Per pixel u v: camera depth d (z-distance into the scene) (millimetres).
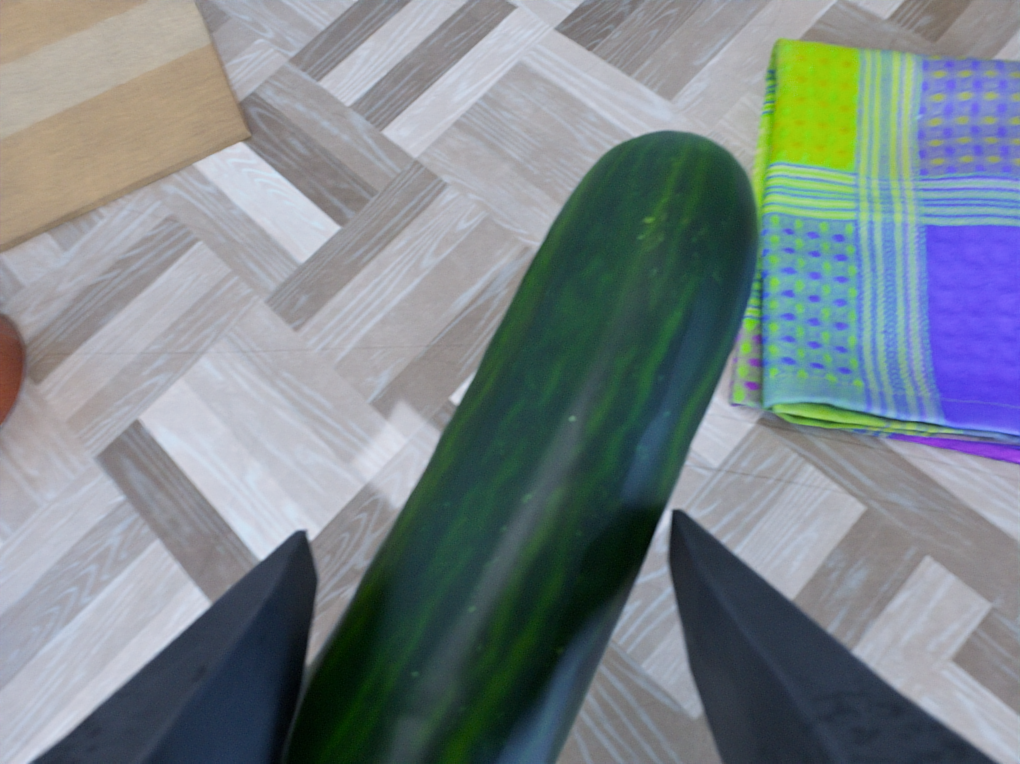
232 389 281
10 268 315
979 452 234
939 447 241
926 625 223
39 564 266
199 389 283
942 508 234
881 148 272
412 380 273
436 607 84
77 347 296
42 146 332
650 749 220
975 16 298
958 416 224
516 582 83
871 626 225
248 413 276
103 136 329
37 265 314
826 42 303
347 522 257
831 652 68
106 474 275
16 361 290
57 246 316
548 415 89
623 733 223
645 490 88
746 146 290
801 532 237
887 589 228
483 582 83
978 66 269
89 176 322
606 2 325
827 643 70
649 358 88
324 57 335
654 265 91
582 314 93
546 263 103
